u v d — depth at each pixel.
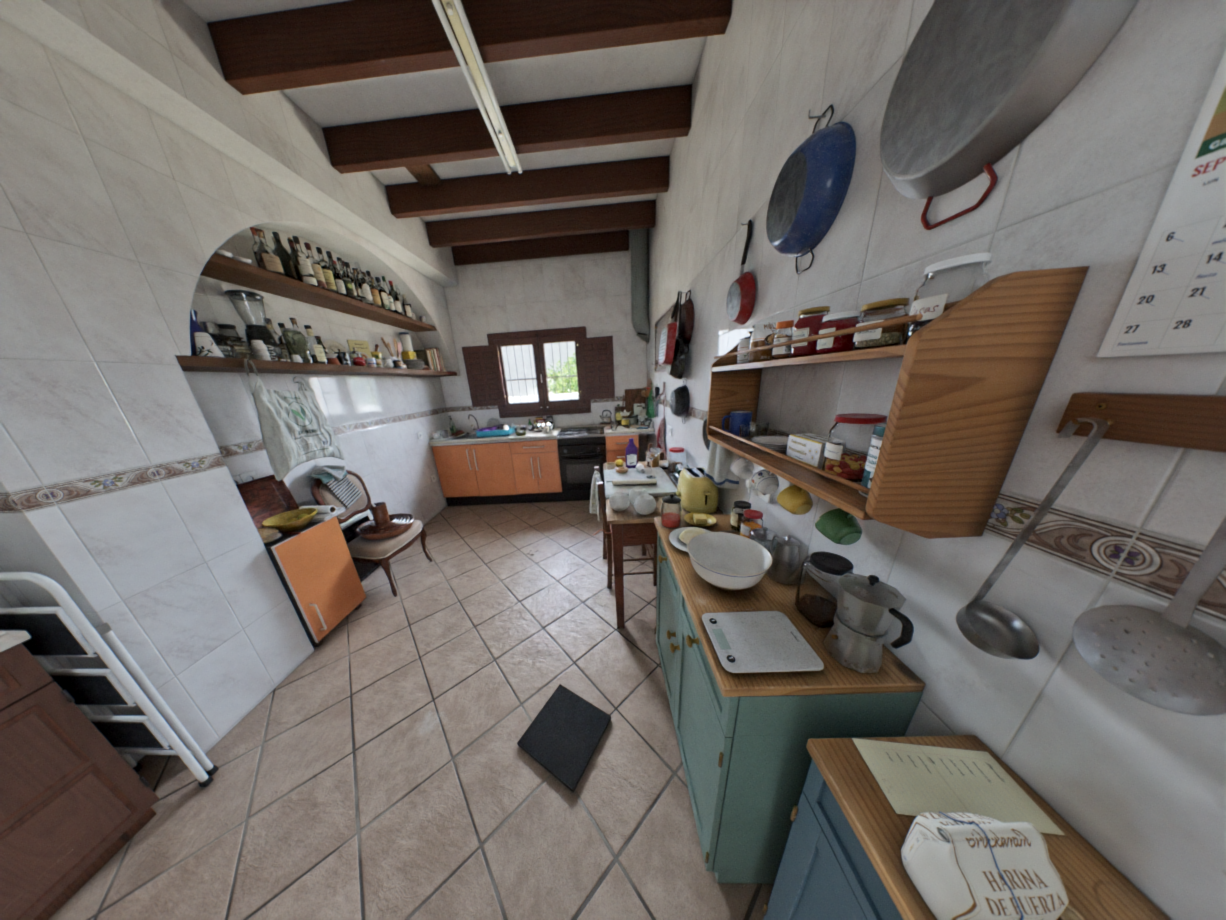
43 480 0.955
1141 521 0.342
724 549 1.005
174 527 1.249
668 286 2.519
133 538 1.136
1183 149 0.305
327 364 2.009
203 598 1.327
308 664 1.720
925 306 0.448
